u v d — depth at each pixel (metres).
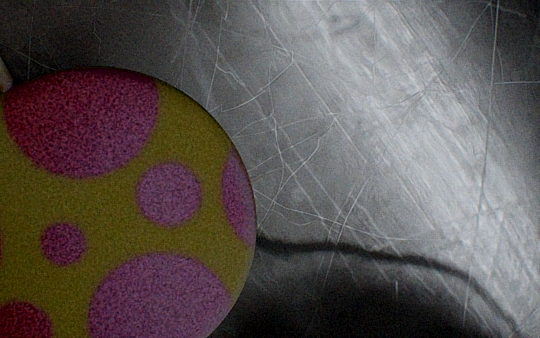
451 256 0.170
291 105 0.155
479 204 0.170
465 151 0.166
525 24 0.165
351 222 0.163
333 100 0.157
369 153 0.161
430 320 0.171
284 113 0.155
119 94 0.138
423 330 0.171
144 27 0.146
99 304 0.144
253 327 0.161
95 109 0.137
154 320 0.147
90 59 0.144
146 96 0.139
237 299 0.160
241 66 0.151
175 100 0.141
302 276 0.162
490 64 0.164
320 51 0.155
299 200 0.159
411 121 0.162
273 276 0.161
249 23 0.150
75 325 0.143
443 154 0.165
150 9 0.145
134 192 0.141
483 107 0.166
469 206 0.169
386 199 0.164
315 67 0.155
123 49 0.145
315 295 0.163
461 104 0.164
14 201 0.136
